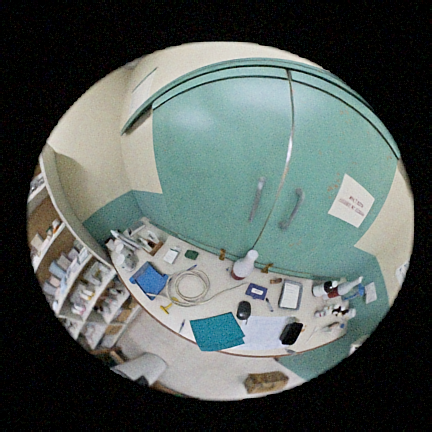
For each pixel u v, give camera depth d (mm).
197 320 227
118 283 450
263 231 292
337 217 137
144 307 219
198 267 465
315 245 224
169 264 459
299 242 252
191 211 377
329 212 147
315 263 267
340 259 206
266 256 369
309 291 279
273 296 317
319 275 340
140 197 608
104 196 368
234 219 311
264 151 150
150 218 774
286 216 224
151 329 347
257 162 174
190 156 221
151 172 371
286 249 296
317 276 333
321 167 105
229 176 224
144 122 166
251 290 351
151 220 781
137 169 401
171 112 119
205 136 168
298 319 164
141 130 202
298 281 354
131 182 537
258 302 304
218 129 147
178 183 306
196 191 299
